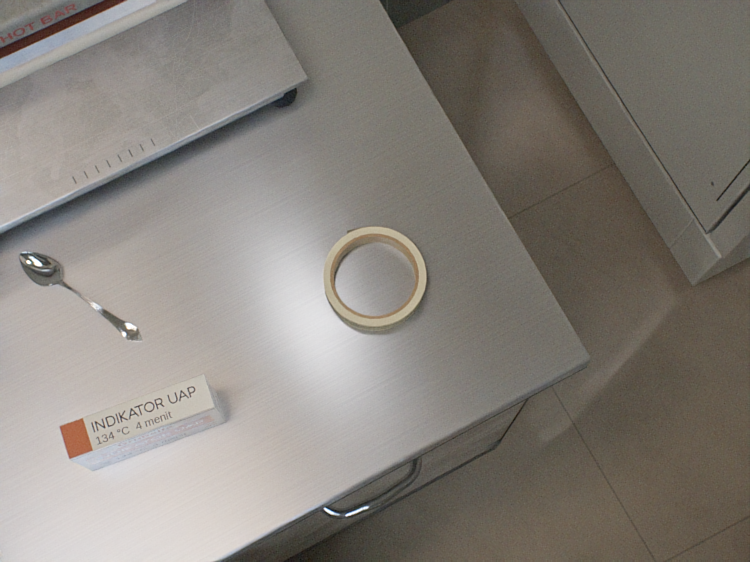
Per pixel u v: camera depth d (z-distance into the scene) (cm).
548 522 196.4
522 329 114.1
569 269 206.8
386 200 117.4
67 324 114.7
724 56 154.7
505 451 199.3
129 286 115.5
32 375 113.5
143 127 111.9
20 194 110.4
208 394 104.2
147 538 109.7
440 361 113.4
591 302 205.3
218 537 109.7
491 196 117.4
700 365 202.5
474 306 114.7
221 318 114.6
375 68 120.8
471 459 185.0
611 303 205.3
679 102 172.7
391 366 113.3
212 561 109.2
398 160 118.4
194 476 111.0
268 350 113.8
